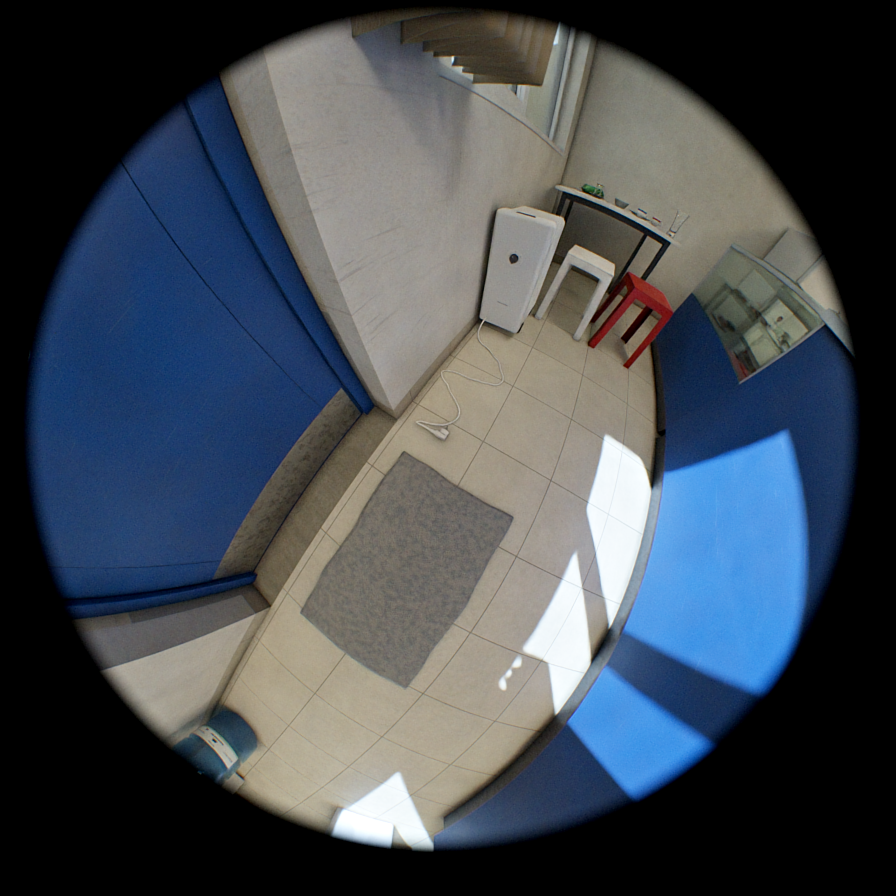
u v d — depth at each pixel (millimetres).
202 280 166
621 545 614
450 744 290
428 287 527
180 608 215
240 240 182
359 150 145
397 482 727
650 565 475
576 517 675
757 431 243
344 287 307
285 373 426
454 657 477
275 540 621
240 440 376
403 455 769
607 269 696
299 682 377
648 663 236
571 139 564
